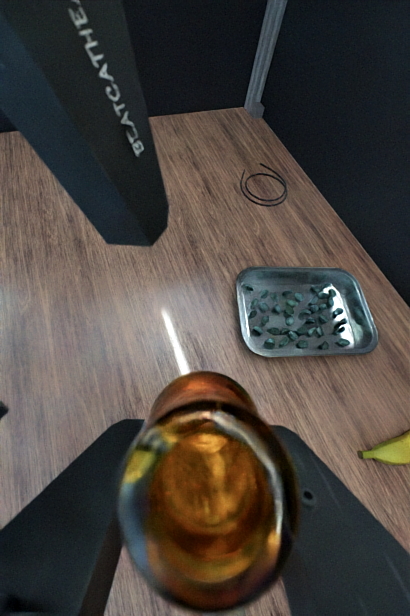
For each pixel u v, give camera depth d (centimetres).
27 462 32.5
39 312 41.2
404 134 41.2
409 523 33.5
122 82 6.8
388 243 48.6
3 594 6.0
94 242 48.2
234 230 52.8
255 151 64.9
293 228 54.6
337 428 37.8
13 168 54.5
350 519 8.4
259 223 54.3
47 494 8.9
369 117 45.4
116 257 47.2
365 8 41.4
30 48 5.1
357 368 42.2
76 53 5.8
